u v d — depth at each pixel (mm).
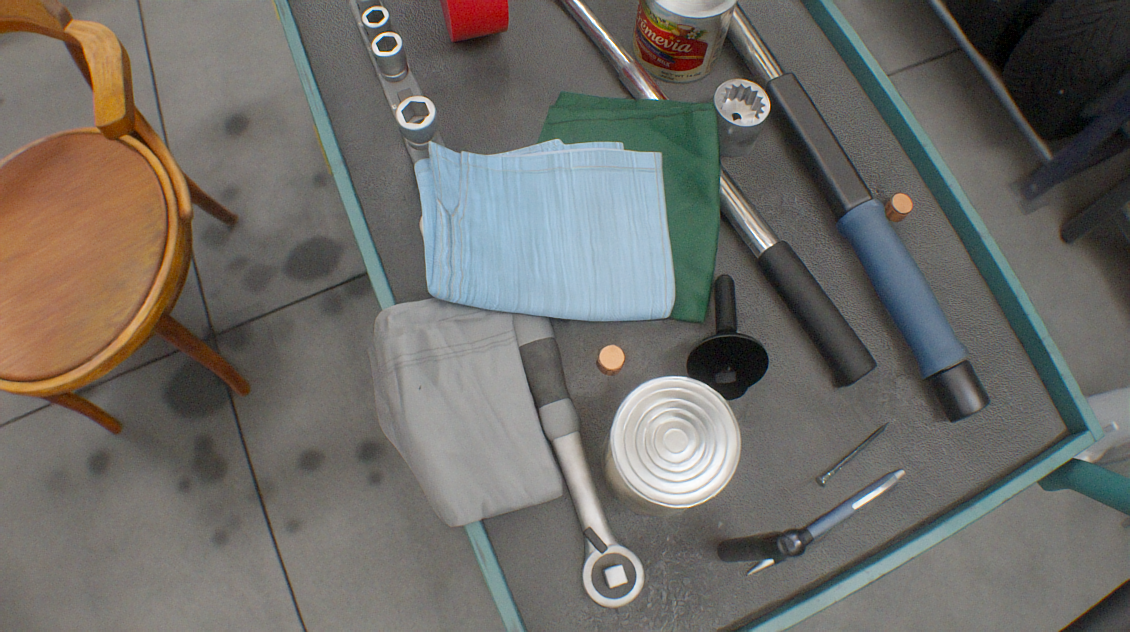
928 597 1311
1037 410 553
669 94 654
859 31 1766
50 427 1428
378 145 637
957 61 1740
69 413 1439
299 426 1435
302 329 1503
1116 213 1398
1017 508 1365
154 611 1307
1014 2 1317
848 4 1796
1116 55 1148
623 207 595
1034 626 1282
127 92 895
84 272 1066
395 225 610
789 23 683
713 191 587
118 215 1099
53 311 1044
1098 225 1583
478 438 526
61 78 1736
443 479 507
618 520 530
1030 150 1652
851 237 581
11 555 1335
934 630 1289
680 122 599
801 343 574
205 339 1503
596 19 660
